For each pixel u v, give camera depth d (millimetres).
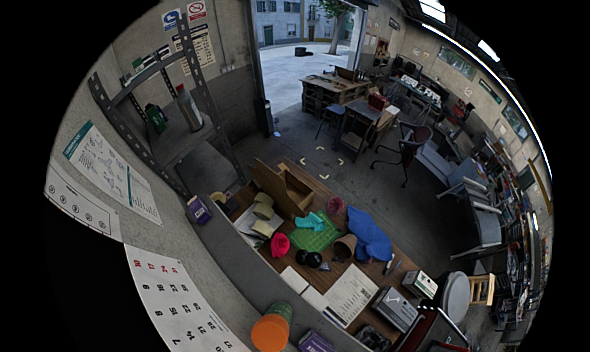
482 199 1249
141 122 565
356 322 625
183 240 331
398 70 3773
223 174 886
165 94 888
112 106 121
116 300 59
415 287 596
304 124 2480
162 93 849
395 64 3471
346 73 1899
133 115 420
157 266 167
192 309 171
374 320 623
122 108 260
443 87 2853
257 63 1332
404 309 582
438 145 2561
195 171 904
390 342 546
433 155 2285
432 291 555
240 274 420
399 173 2102
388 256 742
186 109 407
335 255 757
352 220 761
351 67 2672
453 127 3273
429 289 561
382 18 1192
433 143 2561
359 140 2015
